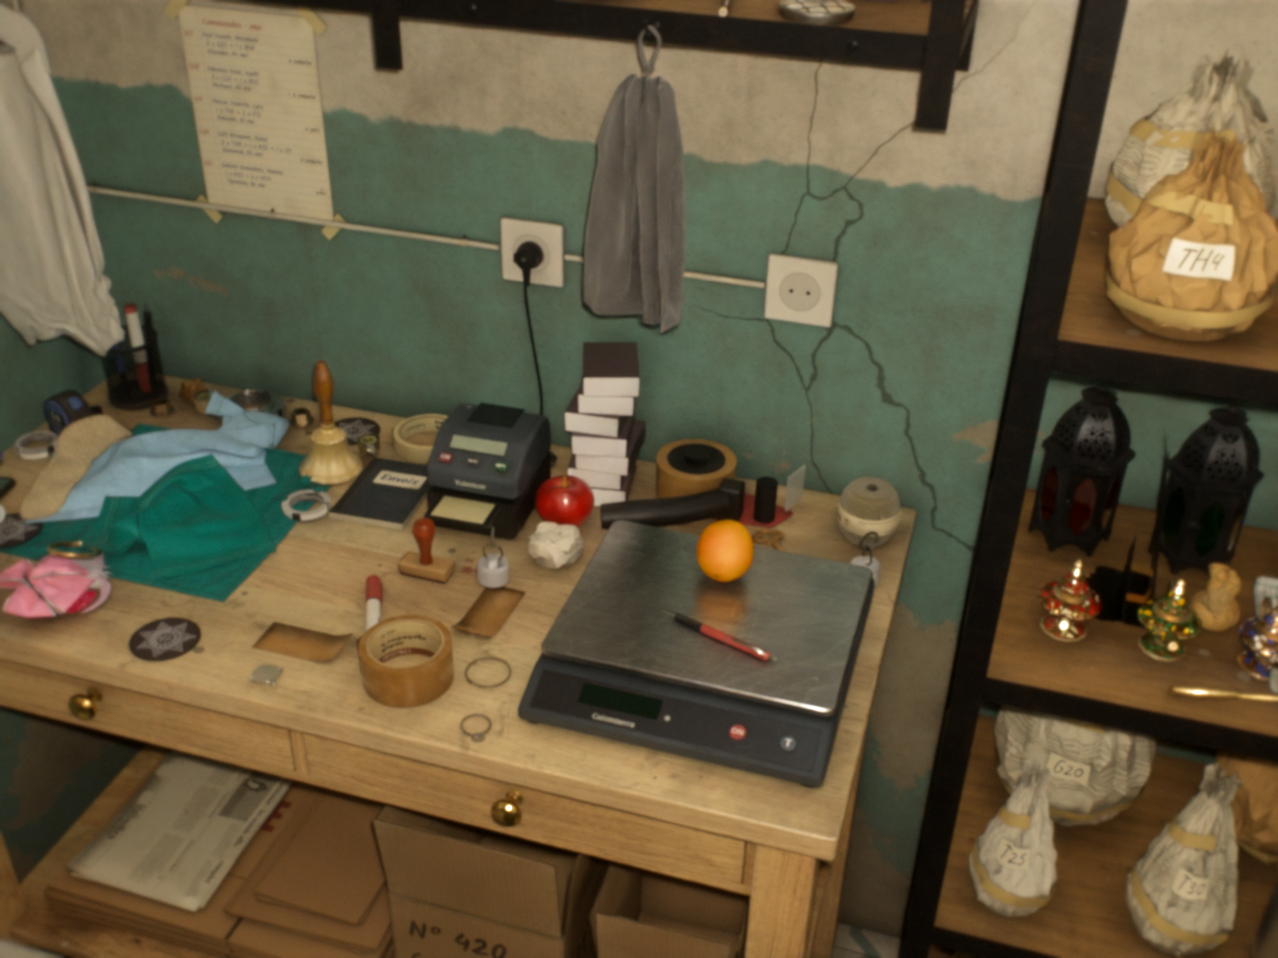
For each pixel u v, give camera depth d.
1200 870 1.455
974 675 1.346
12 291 1.670
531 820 1.412
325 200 1.759
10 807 2.064
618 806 1.305
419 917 1.696
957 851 1.654
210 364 1.965
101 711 1.537
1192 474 1.460
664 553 1.534
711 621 1.429
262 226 1.812
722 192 1.591
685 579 1.493
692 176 1.592
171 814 1.983
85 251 1.602
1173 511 1.560
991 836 1.539
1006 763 1.657
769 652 1.387
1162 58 1.374
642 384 1.762
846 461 1.730
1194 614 1.374
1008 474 1.219
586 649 1.385
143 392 1.890
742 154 1.560
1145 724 1.319
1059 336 1.159
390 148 1.693
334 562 1.598
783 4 1.284
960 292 1.567
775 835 1.262
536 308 1.750
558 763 1.320
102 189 1.852
